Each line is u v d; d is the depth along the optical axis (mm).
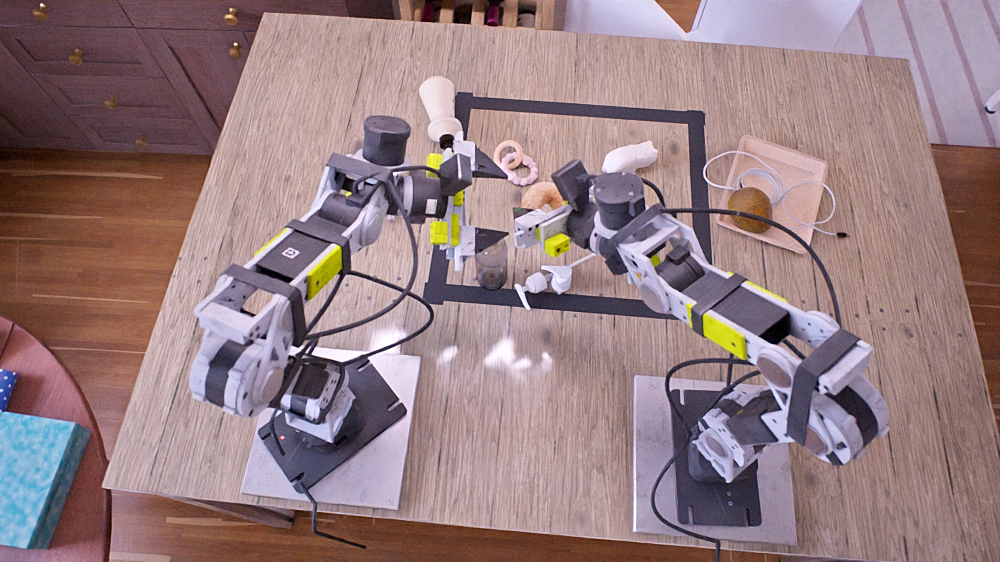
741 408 855
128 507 1814
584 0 1784
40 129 2097
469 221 1231
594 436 1057
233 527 1794
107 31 1683
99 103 1964
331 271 753
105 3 1597
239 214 1236
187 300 1157
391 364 1092
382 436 1039
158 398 1080
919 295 1169
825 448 657
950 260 1200
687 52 1421
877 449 1048
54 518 1087
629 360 1113
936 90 2489
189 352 1115
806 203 1252
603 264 1193
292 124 1329
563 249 909
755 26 2060
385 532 1792
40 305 2081
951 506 1009
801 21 1890
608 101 1359
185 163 2325
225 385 660
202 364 664
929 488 1021
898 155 1304
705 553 1771
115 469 1029
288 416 950
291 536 1785
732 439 839
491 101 1357
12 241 2184
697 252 795
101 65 1801
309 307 1153
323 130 1323
